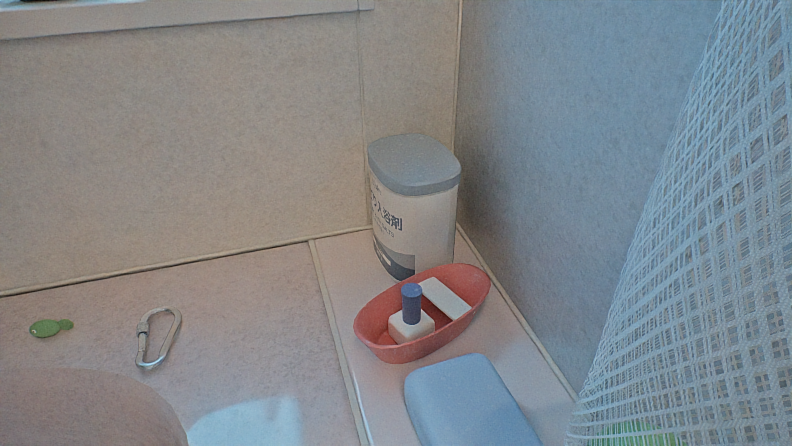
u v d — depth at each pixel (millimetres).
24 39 422
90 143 483
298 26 478
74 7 413
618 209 334
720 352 92
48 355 475
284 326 500
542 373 451
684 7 257
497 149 491
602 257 360
